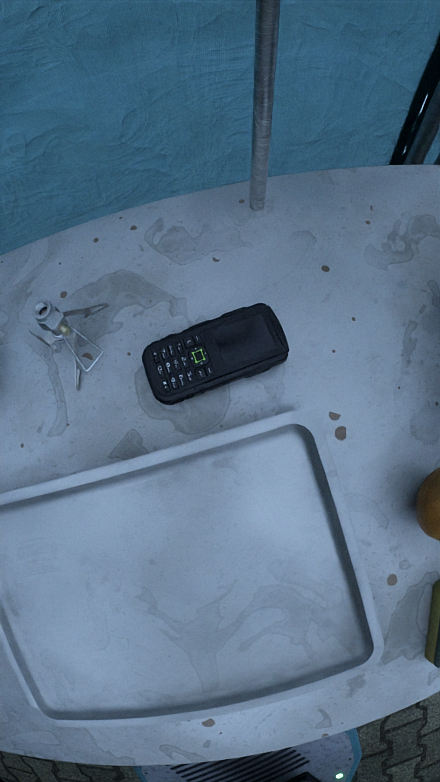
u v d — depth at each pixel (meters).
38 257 0.431
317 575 0.345
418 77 0.565
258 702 0.297
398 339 0.400
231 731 0.306
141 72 0.501
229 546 0.354
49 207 0.764
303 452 0.372
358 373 0.392
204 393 0.390
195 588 0.344
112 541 0.355
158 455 0.355
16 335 0.408
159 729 0.306
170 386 0.371
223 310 0.409
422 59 0.509
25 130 0.534
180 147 0.701
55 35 0.364
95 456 0.377
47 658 0.323
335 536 0.350
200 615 0.338
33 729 0.297
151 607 0.340
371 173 0.454
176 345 0.379
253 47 0.482
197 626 0.335
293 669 0.322
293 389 0.390
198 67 0.516
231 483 0.367
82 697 0.312
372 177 0.453
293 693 0.299
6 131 0.515
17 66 0.388
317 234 0.430
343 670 0.305
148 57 0.469
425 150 0.722
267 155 0.351
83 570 0.348
